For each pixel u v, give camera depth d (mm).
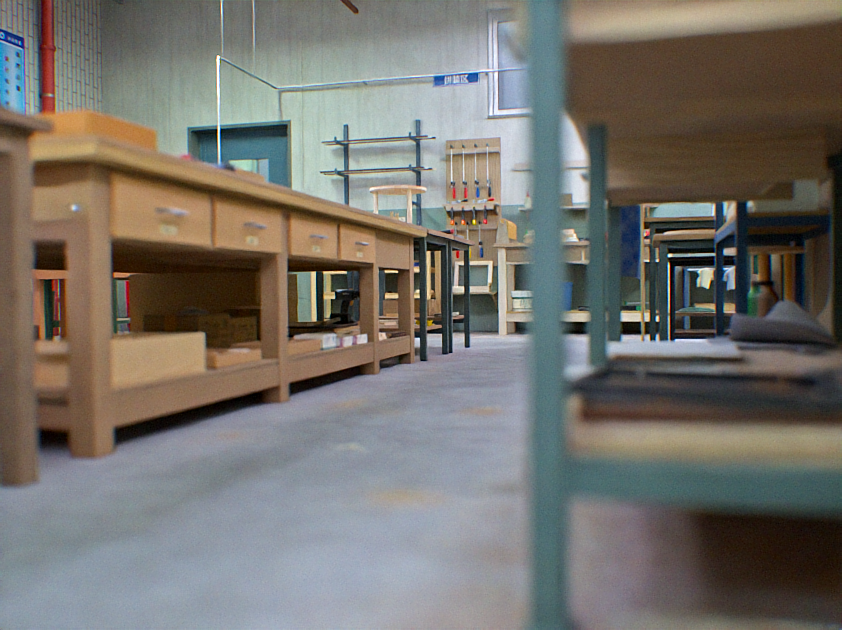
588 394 1049
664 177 2163
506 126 7875
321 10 8332
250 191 2497
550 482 876
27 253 1635
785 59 1050
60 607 985
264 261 2837
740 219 2696
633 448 894
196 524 1341
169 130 8807
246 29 8550
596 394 1046
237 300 4156
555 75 865
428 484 1608
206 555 1180
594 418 1006
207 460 1864
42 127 1634
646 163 2173
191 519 1371
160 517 1385
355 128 8267
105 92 9000
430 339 6761
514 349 5453
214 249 2412
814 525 1296
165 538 1264
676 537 1243
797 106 1271
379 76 8190
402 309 4397
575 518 1354
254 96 8543
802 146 2075
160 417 2536
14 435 1615
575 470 873
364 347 3682
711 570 1093
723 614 943
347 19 8263
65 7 8416
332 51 8312
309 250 3047
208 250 2379
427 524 1328
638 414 994
